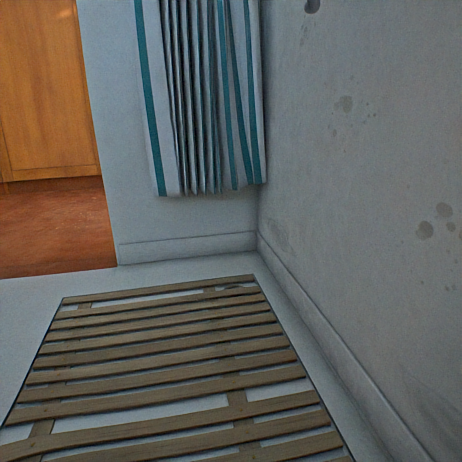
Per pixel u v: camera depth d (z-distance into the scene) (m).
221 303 0.672
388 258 0.358
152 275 0.793
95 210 1.343
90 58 0.672
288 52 0.575
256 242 0.898
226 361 0.523
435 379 0.298
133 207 0.805
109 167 0.760
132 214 0.811
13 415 0.433
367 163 0.380
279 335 0.591
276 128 0.673
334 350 0.495
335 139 0.446
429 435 0.313
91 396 0.476
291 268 0.661
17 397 0.467
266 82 0.709
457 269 0.266
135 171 0.774
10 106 1.497
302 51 0.519
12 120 1.520
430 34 0.268
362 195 0.396
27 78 1.469
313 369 0.502
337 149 0.443
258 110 0.698
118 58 0.683
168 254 0.863
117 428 0.415
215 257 0.874
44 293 0.731
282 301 0.674
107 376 0.513
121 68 0.691
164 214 0.826
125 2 0.646
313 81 0.493
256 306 0.659
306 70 0.512
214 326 0.605
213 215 0.852
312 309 0.563
